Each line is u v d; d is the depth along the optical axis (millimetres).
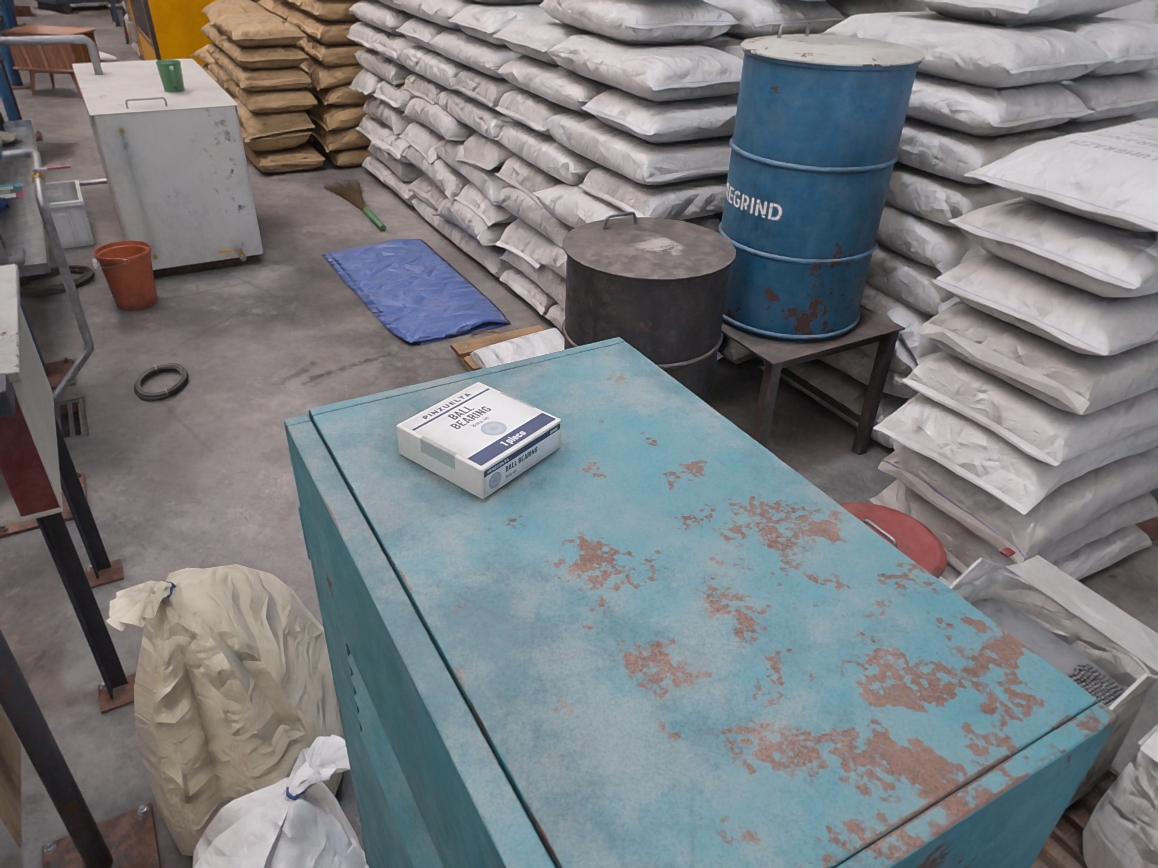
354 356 3486
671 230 2498
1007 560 2175
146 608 1345
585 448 637
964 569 2245
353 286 4078
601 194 3079
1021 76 2315
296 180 5522
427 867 585
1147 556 2549
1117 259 1722
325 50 5341
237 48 5269
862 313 2788
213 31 5841
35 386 1812
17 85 7576
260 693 1526
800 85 2208
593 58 2912
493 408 632
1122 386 1881
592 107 2992
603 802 389
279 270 4235
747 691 446
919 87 2525
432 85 4331
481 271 4302
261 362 3419
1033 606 1729
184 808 1553
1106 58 2440
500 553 533
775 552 542
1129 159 1730
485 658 460
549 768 404
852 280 2523
